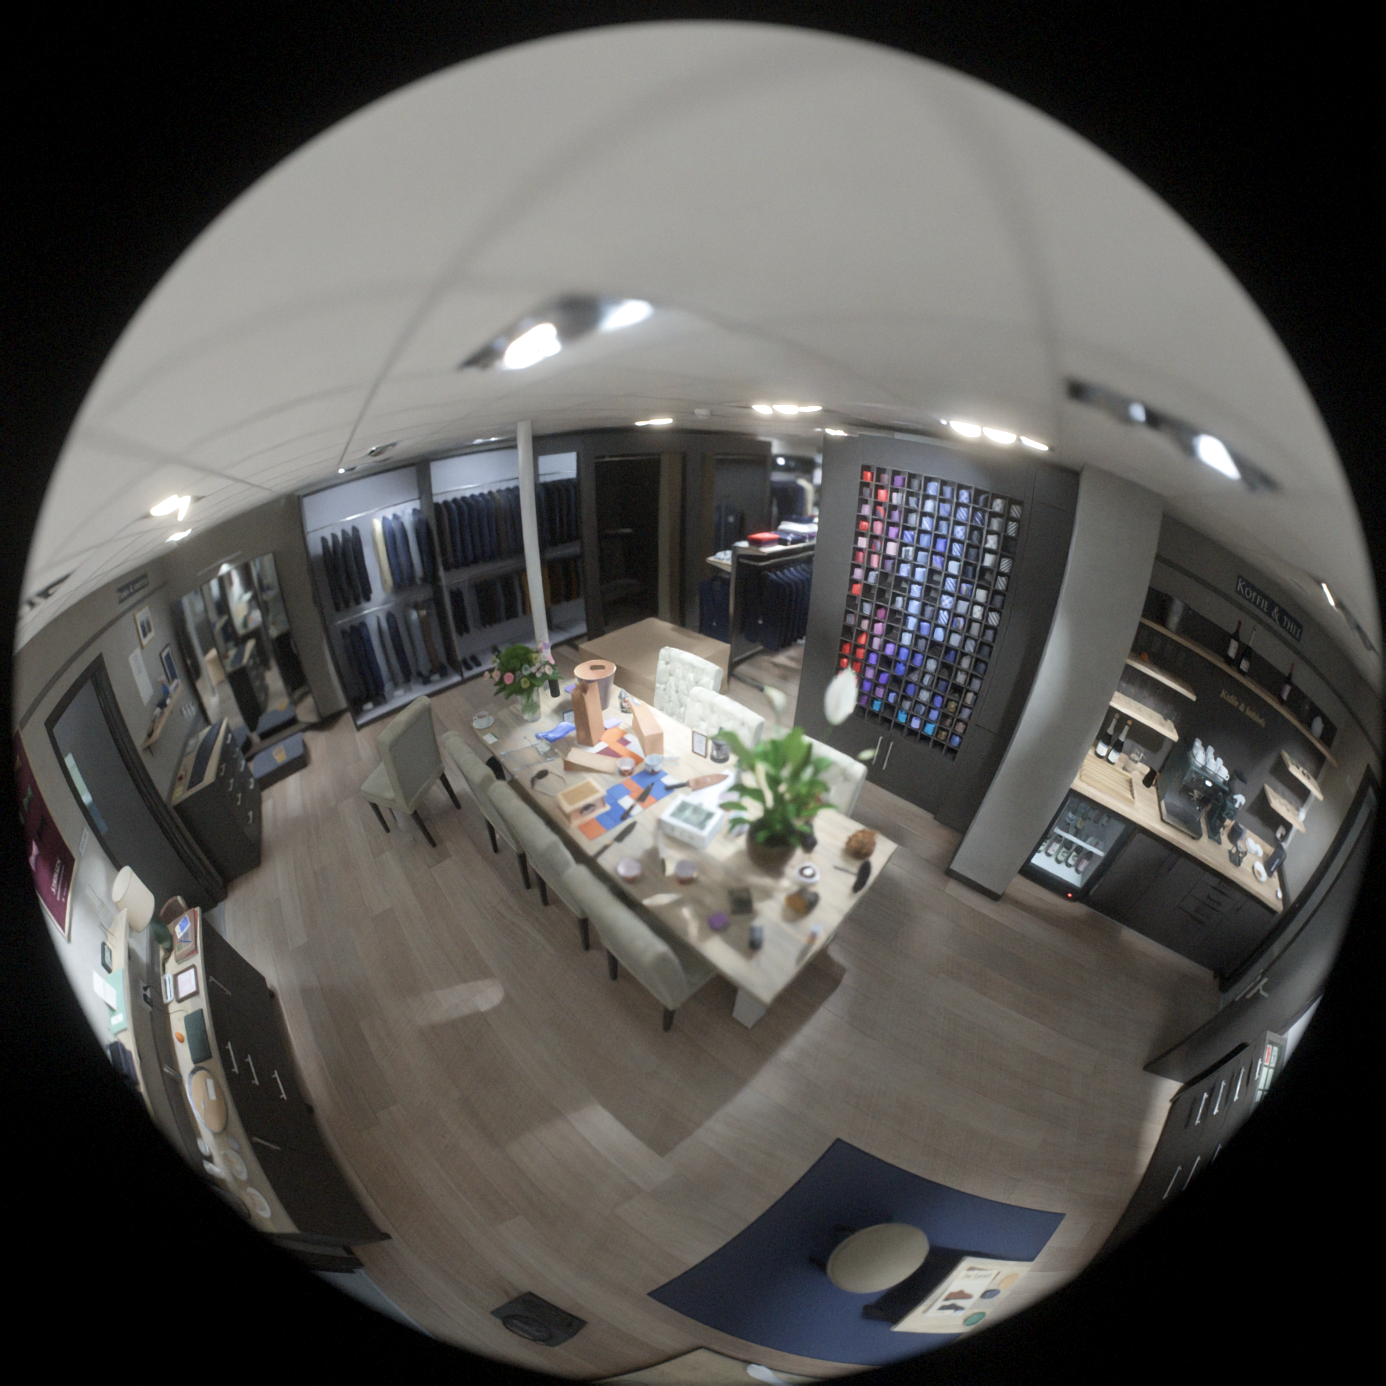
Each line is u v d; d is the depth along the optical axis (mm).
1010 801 2134
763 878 1800
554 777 2314
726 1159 1218
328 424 874
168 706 1582
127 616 1054
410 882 2442
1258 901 803
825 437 2590
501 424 2410
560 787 2251
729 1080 1591
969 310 366
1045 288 207
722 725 2578
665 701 3268
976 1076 1389
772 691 1465
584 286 438
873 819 3102
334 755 3483
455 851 2729
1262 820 1063
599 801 2089
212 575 2314
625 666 3907
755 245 318
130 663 1107
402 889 2381
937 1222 677
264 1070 733
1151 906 1646
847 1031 1780
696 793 2246
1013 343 420
